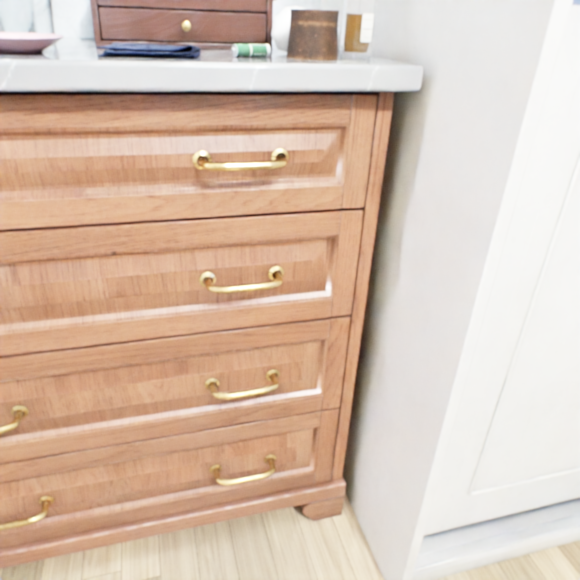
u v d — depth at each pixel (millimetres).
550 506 945
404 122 682
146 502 876
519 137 477
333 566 932
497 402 745
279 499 948
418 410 723
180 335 729
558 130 540
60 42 732
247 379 798
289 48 615
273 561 936
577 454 878
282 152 626
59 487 805
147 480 848
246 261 695
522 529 900
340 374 845
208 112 583
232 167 583
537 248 616
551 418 803
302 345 802
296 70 555
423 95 630
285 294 746
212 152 608
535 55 447
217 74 536
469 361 613
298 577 911
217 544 962
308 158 644
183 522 908
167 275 672
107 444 786
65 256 623
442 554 852
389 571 884
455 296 605
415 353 715
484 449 789
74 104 543
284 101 600
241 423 845
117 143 579
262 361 791
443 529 883
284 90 564
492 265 546
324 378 840
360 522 1003
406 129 678
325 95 609
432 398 681
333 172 670
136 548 949
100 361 709
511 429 789
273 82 555
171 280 677
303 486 970
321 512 1003
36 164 563
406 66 588
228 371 780
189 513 909
